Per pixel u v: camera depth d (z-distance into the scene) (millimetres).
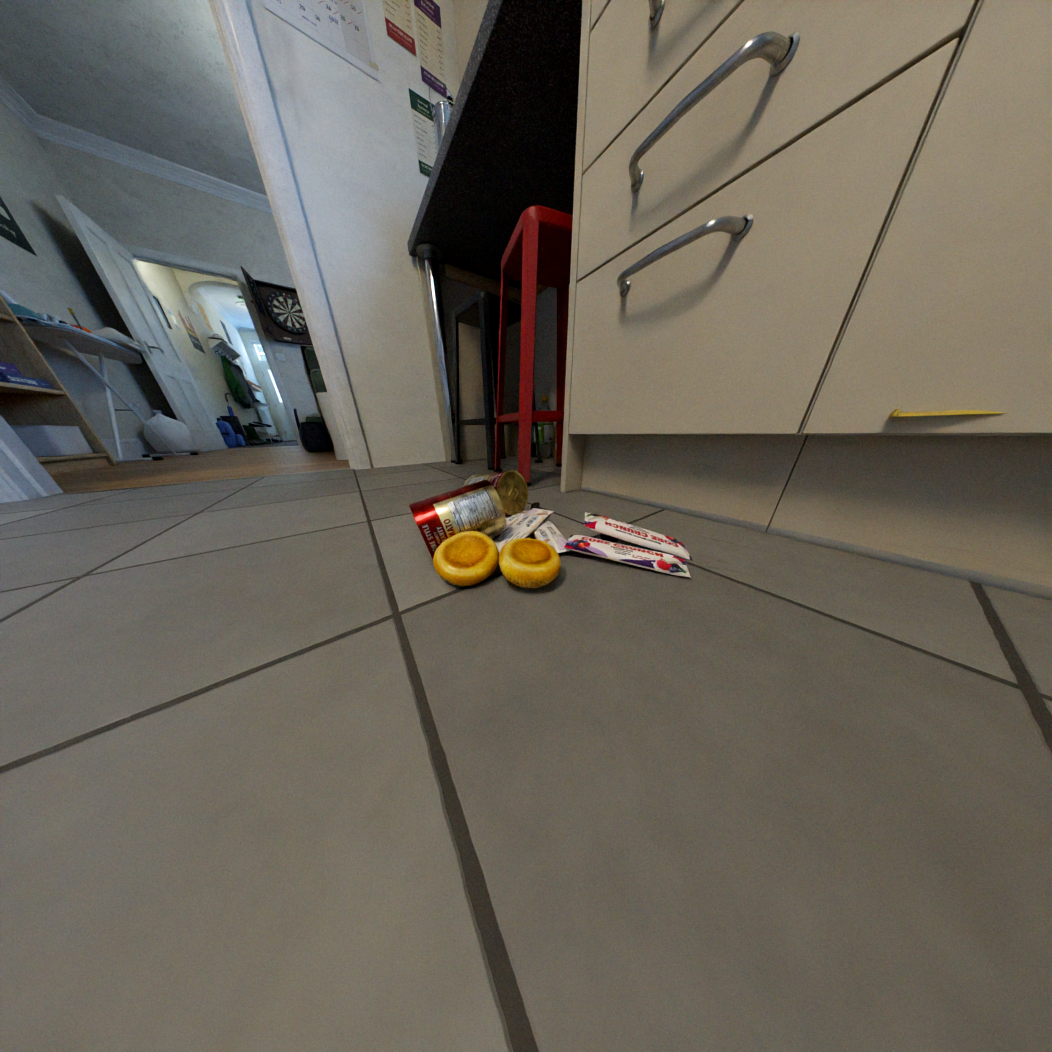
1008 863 95
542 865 97
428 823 108
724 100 278
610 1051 68
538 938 83
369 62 830
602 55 359
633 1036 70
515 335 1374
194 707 157
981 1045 68
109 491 818
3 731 147
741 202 286
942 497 263
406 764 128
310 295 910
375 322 1048
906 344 227
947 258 204
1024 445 225
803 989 75
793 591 251
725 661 179
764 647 189
